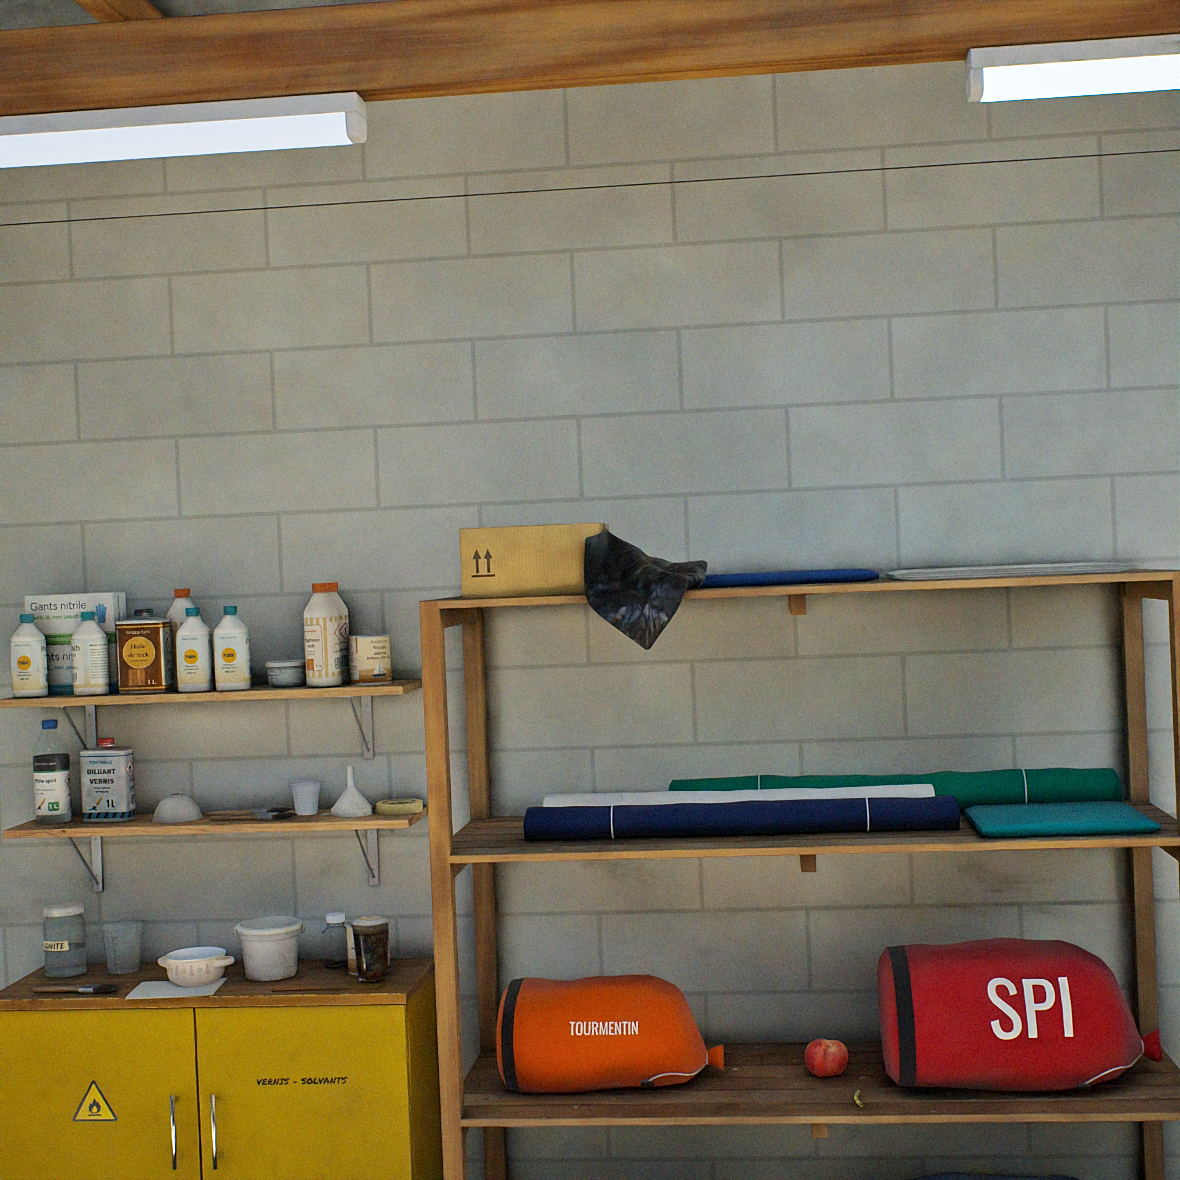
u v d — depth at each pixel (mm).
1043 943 3784
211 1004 3894
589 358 4140
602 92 4128
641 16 2684
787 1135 4118
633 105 4121
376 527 4198
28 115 2787
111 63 2770
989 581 3515
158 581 4254
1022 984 3633
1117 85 2628
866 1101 3647
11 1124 3960
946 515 4061
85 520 4271
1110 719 4029
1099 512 4025
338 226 4197
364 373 4196
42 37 2781
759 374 4100
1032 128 4029
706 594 3573
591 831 3738
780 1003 4115
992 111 4038
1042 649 4043
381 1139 3873
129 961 4275
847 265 4076
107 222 4255
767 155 4091
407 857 4201
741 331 4103
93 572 4271
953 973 3669
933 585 3527
